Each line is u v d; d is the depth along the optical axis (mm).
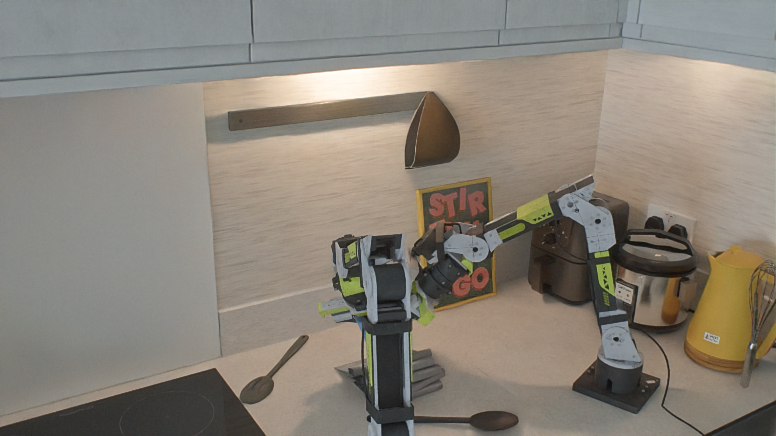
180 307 1619
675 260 1773
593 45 1549
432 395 1580
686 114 1893
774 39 1297
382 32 1262
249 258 1680
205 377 1622
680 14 1444
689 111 1884
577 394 1592
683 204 1946
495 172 1989
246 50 1164
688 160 1911
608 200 1983
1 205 1368
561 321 1899
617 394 1567
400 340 1212
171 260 1575
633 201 2085
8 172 1357
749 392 1609
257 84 1563
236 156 1588
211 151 1555
